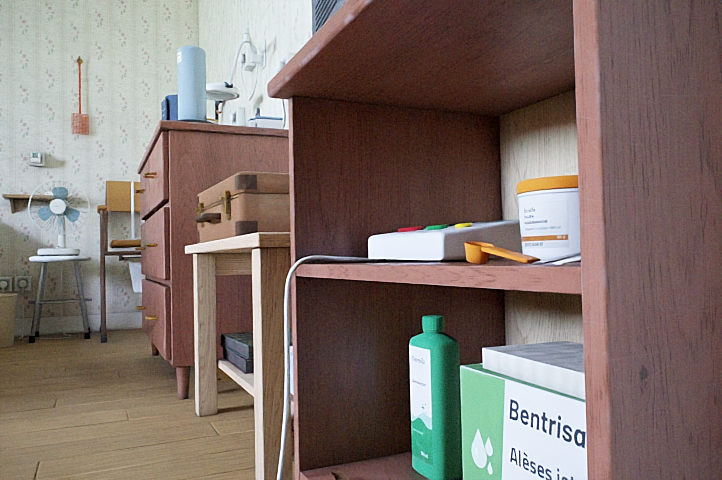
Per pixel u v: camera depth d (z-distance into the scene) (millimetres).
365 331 851
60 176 3446
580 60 332
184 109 1785
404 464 821
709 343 351
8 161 3337
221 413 1559
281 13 2138
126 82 3614
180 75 1794
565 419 493
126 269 3580
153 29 3690
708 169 356
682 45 350
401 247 725
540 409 523
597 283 322
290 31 2043
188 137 1736
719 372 354
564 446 495
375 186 865
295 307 809
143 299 2446
